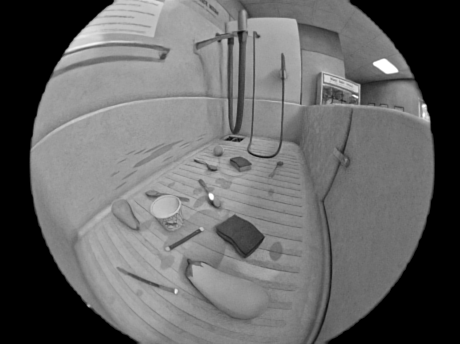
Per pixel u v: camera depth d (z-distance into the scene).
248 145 0.846
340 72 1.150
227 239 0.258
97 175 0.243
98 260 0.115
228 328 0.074
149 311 0.070
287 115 0.898
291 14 0.750
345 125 0.217
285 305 0.109
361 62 1.086
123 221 0.238
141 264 0.169
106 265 0.119
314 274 0.157
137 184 0.413
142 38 0.224
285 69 0.720
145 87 0.373
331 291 0.082
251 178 0.510
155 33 0.258
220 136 1.031
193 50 0.513
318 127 0.456
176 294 0.131
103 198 0.265
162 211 0.299
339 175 0.237
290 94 0.857
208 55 0.651
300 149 0.844
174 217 0.255
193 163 0.625
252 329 0.069
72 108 0.114
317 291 0.113
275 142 0.986
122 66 0.231
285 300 0.121
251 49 0.775
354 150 0.178
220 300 0.102
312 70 1.387
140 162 0.416
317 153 0.443
